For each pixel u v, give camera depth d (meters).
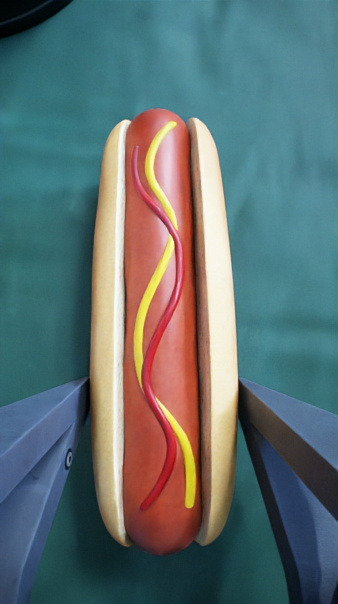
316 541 0.098
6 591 0.090
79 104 0.183
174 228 0.136
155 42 0.189
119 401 0.128
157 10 0.193
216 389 0.125
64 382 0.157
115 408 0.125
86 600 0.141
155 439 0.121
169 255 0.133
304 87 0.181
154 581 0.141
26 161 0.178
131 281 0.136
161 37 0.190
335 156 0.173
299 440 0.091
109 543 0.144
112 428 0.123
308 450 0.086
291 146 0.175
